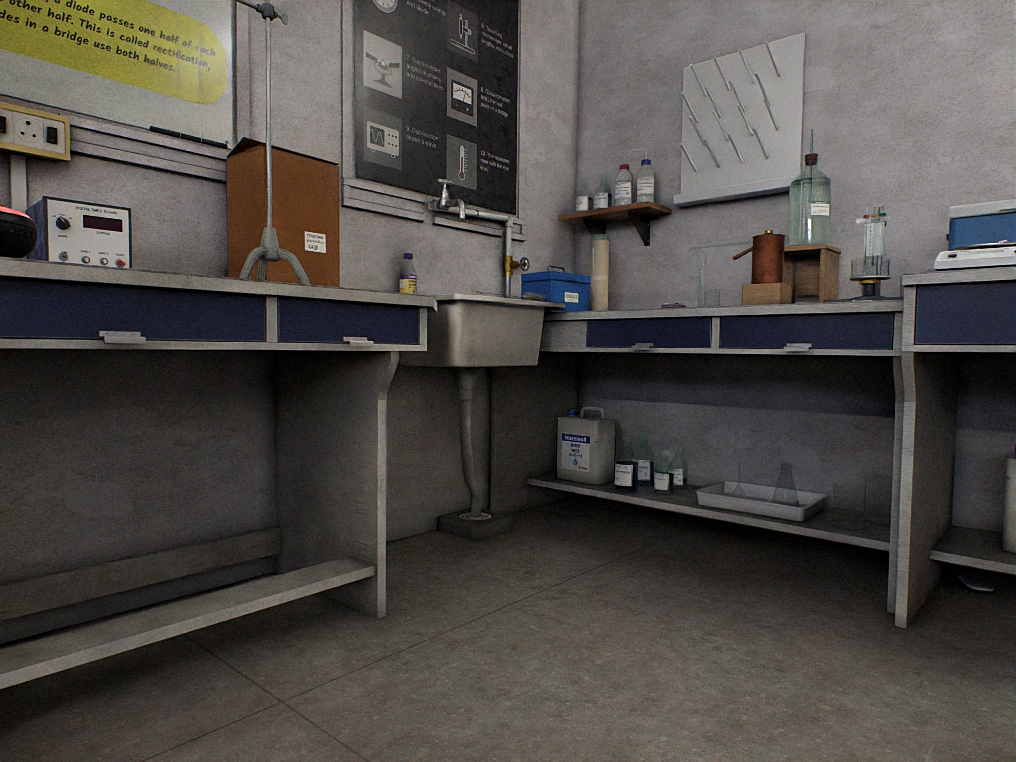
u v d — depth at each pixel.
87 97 1.421
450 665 1.279
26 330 0.941
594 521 2.363
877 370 2.031
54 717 1.087
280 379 1.742
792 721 1.098
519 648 1.355
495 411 2.387
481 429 2.388
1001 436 1.833
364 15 1.936
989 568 1.577
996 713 1.129
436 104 2.157
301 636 1.400
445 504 2.270
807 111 2.142
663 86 2.476
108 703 1.131
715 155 2.339
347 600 1.571
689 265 2.430
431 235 2.171
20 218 0.947
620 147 2.607
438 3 2.145
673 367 2.486
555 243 2.665
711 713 1.119
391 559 1.916
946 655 1.343
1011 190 1.801
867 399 2.052
